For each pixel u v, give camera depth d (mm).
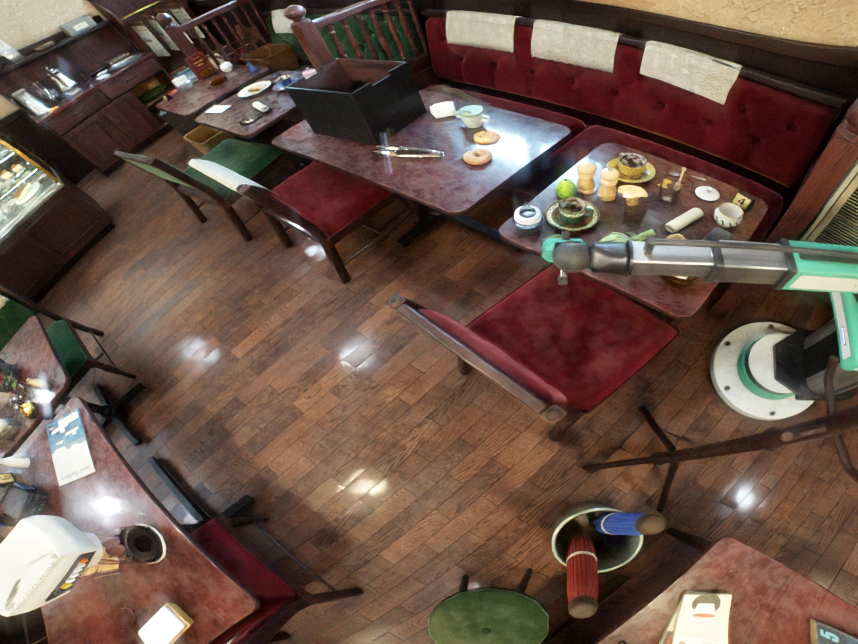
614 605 1061
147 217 2621
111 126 2759
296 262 2151
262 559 1189
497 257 1961
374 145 1544
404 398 1718
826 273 679
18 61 2228
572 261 809
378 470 1593
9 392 1322
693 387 1537
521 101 1975
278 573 1157
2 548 661
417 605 1301
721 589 746
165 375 1968
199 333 2050
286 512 1559
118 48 2597
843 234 1311
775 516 1219
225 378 1900
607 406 1566
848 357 764
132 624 836
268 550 1484
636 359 1245
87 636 838
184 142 3045
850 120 614
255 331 1994
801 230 977
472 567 1355
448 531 1439
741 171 1557
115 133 2834
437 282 1950
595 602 644
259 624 867
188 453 1748
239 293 2124
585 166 1157
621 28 1288
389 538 1455
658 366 1602
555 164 1651
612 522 895
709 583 762
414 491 1533
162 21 1892
